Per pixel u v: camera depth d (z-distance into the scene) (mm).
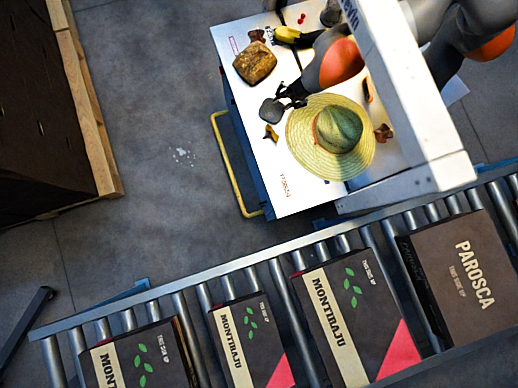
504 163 1811
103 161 1779
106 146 1917
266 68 1140
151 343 915
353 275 974
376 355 939
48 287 1702
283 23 1246
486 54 994
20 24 1496
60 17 1907
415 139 611
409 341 950
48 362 1007
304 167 1144
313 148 1125
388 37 632
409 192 692
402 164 1169
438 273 987
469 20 735
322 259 1104
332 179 1143
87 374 894
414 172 650
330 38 829
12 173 1103
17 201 1378
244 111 1173
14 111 1210
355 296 964
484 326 968
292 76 1205
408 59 626
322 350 934
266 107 1160
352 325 950
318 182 1143
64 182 1415
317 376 1041
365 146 1154
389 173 1161
